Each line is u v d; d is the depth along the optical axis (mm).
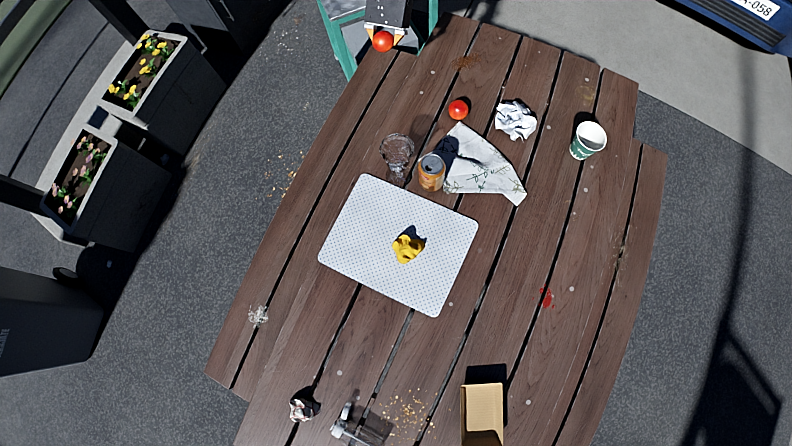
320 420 788
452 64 1043
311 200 1258
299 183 1279
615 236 1150
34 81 2259
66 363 1366
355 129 1348
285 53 1998
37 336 1159
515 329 823
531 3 2007
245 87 1948
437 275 868
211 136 1870
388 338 837
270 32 2064
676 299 1459
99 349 1561
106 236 1478
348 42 1588
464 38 1071
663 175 1199
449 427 767
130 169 1505
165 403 1470
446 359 814
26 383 1510
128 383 1503
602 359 1039
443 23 1094
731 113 1718
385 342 835
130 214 1598
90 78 2149
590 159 930
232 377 1098
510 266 866
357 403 796
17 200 1338
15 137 2088
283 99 1899
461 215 906
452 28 1086
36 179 1930
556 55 1036
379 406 792
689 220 1561
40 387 1502
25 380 1516
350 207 930
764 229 1505
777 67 1808
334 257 896
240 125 1874
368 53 1427
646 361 1394
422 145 978
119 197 1492
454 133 971
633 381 1375
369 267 884
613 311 1080
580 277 845
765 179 1585
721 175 1614
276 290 1176
